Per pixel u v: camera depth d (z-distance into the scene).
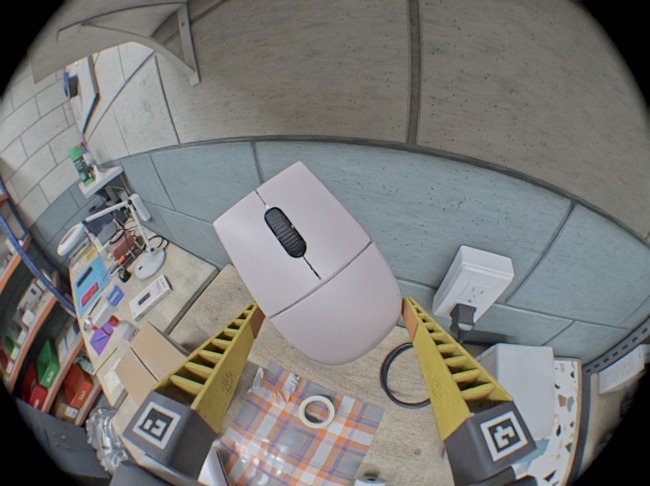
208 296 0.490
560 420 0.121
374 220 0.259
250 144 0.262
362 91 0.163
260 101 0.209
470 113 0.131
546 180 0.123
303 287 0.085
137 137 0.379
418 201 0.214
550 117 0.088
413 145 0.181
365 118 0.180
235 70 0.189
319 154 0.230
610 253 0.092
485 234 0.197
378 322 0.095
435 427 0.234
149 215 0.711
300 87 0.182
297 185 0.095
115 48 0.189
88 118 0.499
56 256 0.681
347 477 0.190
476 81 0.110
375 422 0.263
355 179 0.232
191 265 0.673
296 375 0.343
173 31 0.157
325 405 0.296
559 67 0.054
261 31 0.146
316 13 0.120
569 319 0.182
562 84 0.061
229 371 0.068
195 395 0.053
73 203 0.784
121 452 0.375
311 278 0.085
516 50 0.071
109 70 0.244
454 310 0.235
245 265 0.089
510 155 0.133
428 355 0.074
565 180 0.108
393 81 0.145
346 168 0.228
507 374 0.175
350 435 0.251
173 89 0.237
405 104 0.155
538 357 0.171
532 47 0.060
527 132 0.111
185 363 0.061
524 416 0.120
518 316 0.239
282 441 0.247
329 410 0.276
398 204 0.229
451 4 0.072
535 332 0.238
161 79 0.233
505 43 0.073
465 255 0.206
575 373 0.175
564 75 0.055
